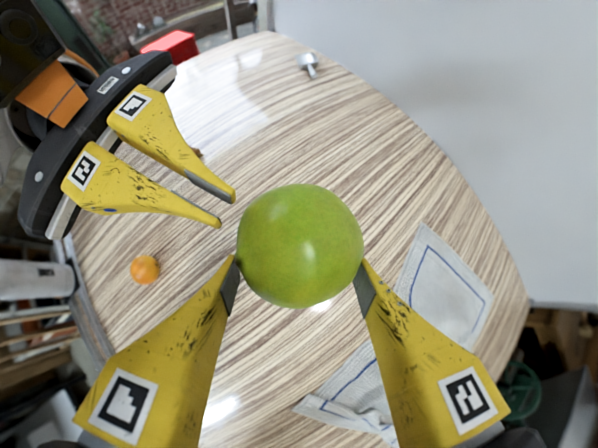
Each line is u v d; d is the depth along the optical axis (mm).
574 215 191
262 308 347
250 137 445
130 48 1522
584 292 193
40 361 459
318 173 432
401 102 509
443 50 280
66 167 53
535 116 195
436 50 294
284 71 532
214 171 413
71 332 681
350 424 278
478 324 359
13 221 346
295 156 439
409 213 427
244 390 293
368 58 470
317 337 340
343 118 487
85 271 310
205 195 397
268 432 263
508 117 254
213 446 232
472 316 365
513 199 351
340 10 378
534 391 279
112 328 286
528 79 166
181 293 337
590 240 165
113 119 65
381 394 264
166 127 77
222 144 434
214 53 558
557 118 155
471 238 429
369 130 484
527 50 135
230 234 380
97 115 59
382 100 532
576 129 130
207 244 370
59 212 54
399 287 375
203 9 1672
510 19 122
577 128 128
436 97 397
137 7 1106
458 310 328
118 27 1150
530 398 273
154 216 373
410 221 422
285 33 609
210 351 59
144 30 1430
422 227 418
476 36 195
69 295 261
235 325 333
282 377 310
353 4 336
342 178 434
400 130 500
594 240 156
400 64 407
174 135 78
